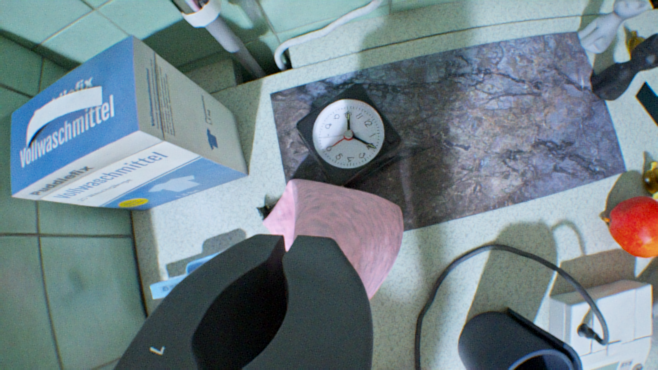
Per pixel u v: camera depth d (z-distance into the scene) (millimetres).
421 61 386
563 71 358
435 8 395
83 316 295
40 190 233
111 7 274
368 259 238
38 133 222
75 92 207
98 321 314
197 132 292
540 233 342
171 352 74
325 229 187
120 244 387
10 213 235
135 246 425
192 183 360
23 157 222
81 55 325
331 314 87
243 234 392
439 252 357
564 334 286
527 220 347
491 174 357
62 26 269
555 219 341
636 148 333
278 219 349
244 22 363
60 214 300
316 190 265
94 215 352
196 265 379
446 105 375
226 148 352
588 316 269
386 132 330
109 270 356
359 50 402
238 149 389
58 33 276
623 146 336
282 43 425
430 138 373
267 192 394
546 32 370
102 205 333
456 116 372
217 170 342
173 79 271
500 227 351
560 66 360
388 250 284
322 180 384
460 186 361
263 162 400
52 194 253
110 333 326
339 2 364
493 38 379
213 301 92
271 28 390
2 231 222
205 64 429
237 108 415
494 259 347
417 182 368
